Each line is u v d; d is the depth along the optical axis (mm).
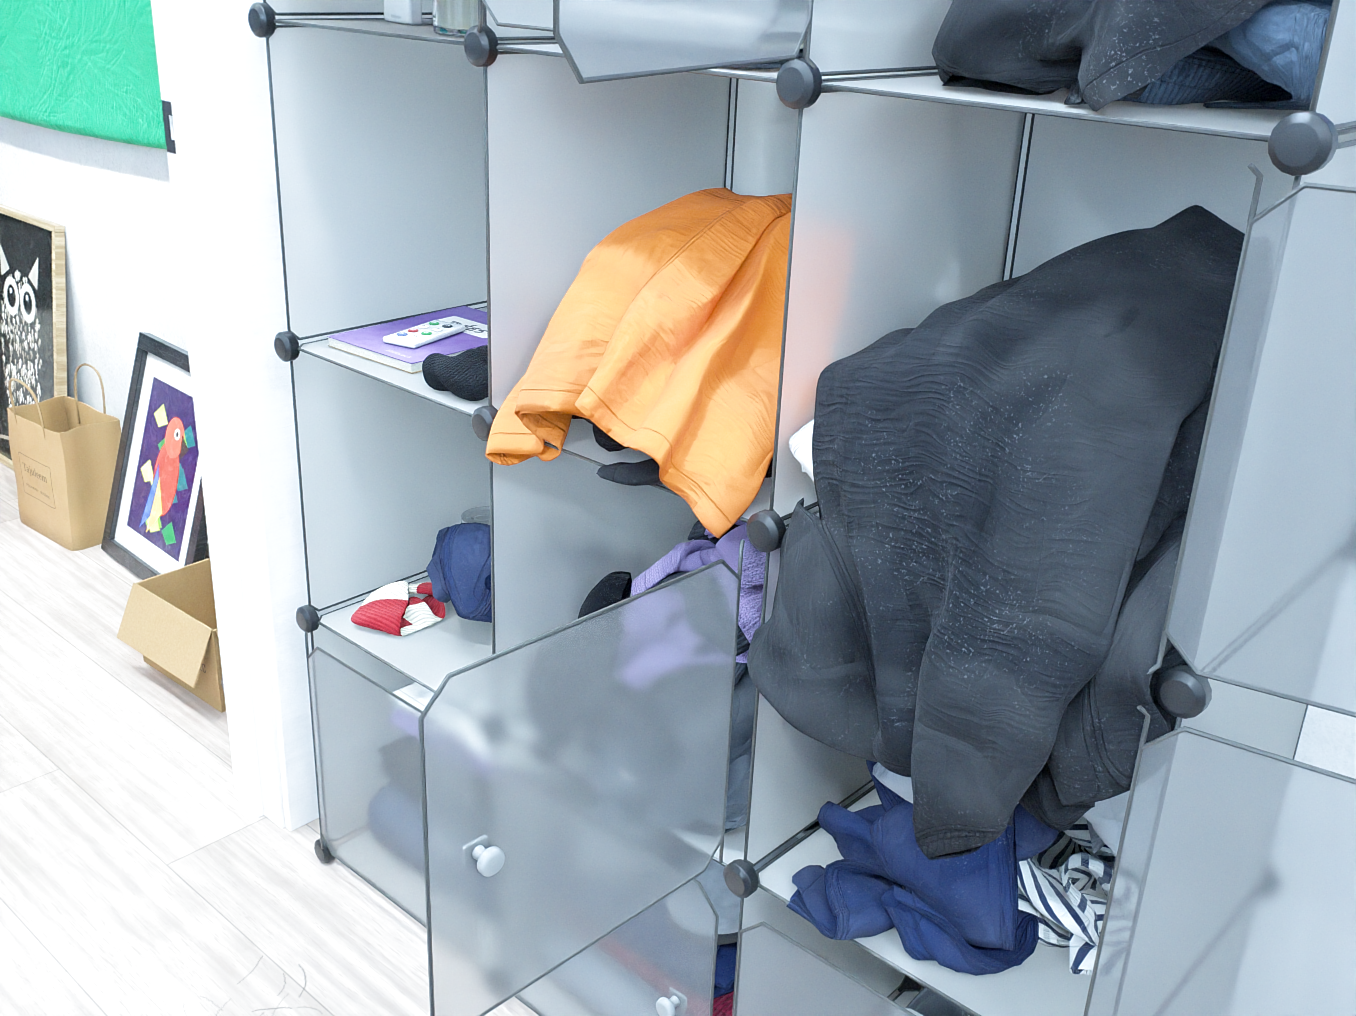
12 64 2605
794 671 1047
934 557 962
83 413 2740
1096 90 812
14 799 1893
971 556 935
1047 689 893
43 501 2670
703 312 1165
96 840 1816
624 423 1146
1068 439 929
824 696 1038
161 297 2520
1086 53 839
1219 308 939
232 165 1497
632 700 1407
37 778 1942
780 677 1065
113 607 2440
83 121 2450
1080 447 925
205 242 1564
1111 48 803
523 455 1287
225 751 2026
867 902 1165
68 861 1773
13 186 2842
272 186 1542
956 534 936
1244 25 817
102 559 2623
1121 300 949
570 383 1184
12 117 2657
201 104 1496
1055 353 947
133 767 1978
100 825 1847
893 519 979
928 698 950
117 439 2658
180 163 1540
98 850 1797
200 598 2314
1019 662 912
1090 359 938
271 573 1699
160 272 2496
